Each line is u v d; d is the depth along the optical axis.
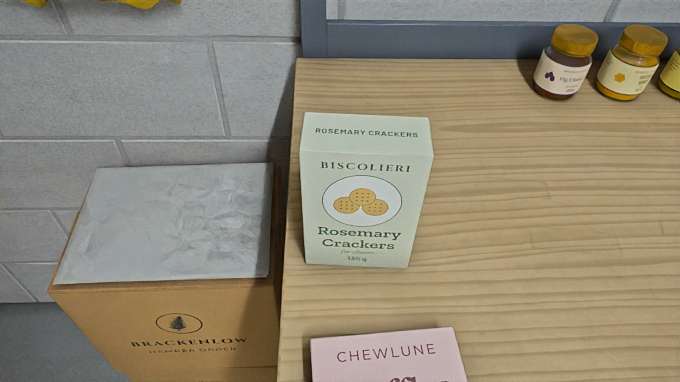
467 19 0.789
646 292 0.498
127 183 0.871
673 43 0.778
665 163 0.630
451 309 0.478
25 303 1.452
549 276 0.508
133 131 0.945
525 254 0.526
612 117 0.692
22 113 0.903
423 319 0.470
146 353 0.918
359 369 0.400
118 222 0.811
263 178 0.889
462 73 0.755
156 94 0.880
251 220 0.822
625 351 0.454
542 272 0.511
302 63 0.761
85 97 0.880
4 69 0.830
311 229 0.462
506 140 0.651
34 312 1.419
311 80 0.731
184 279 0.752
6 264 1.278
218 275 0.747
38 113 0.904
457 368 0.403
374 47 0.765
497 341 0.457
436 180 0.597
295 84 0.724
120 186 0.865
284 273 0.501
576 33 0.664
